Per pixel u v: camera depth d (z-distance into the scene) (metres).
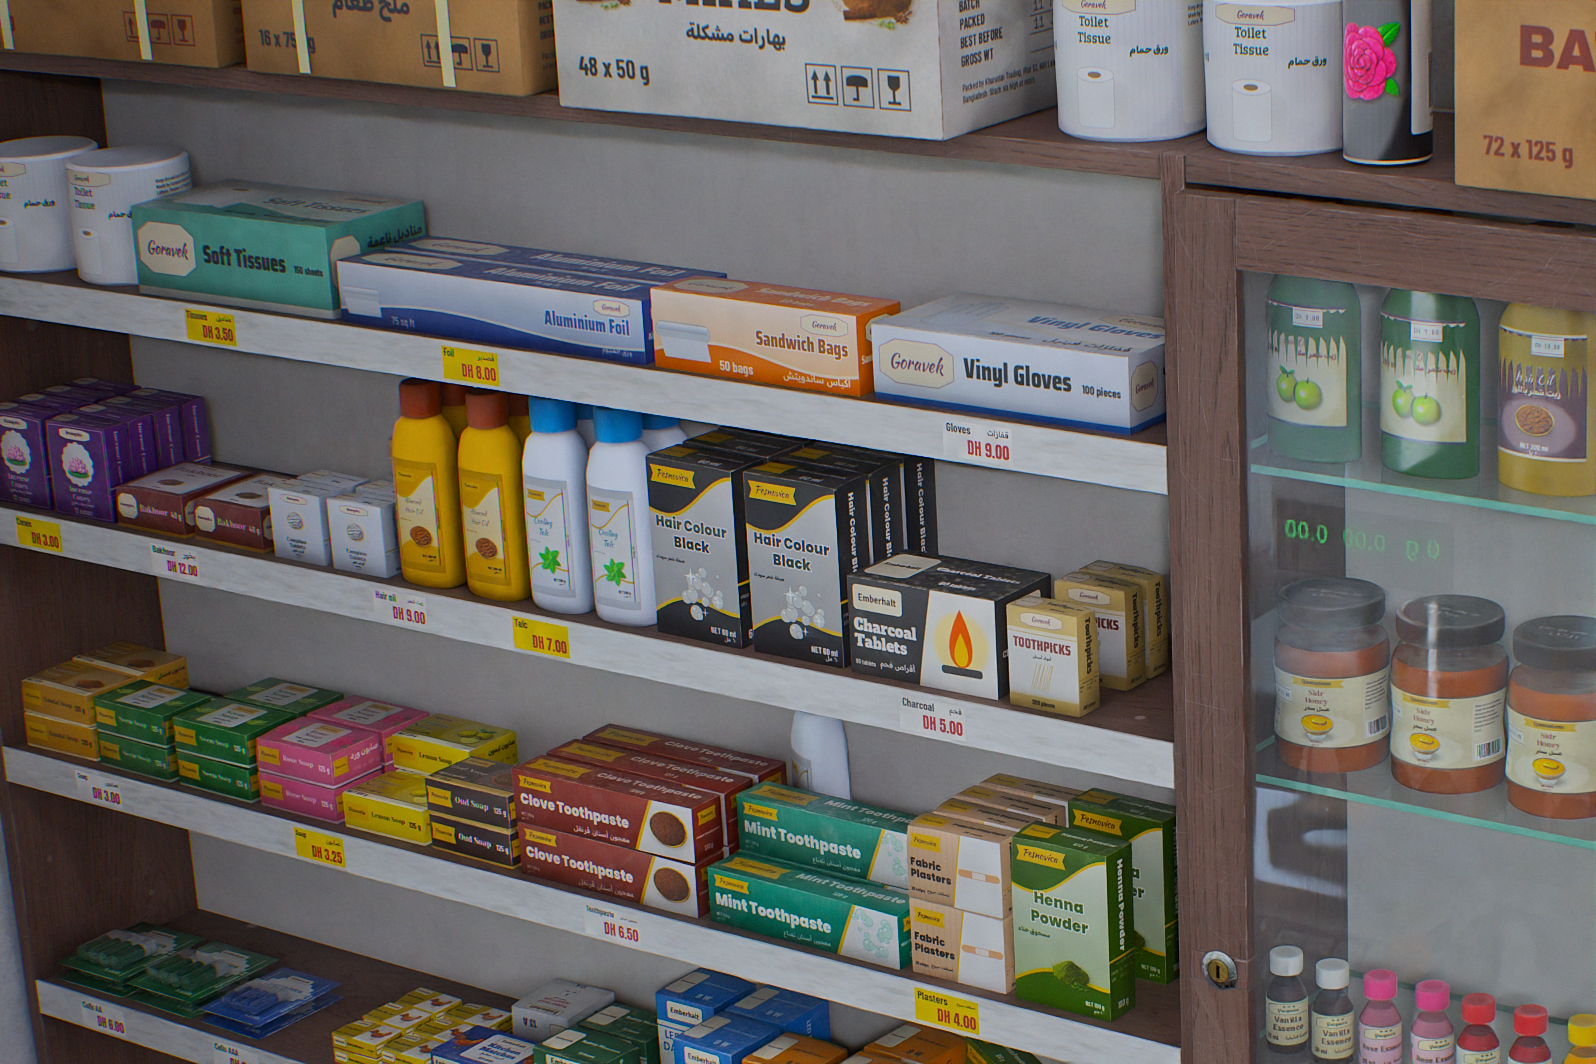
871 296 2.768
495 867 2.924
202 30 2.782
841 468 2.651
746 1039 2.867
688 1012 2.943
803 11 2.420
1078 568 2.737
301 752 3.020
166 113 3.149
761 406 2.591
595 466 2.730
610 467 2.721
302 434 3.174
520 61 2.601
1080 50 2.364
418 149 2.990
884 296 2.761
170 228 2.913
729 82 2.475
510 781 2.929
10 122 3.108
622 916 2.832
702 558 2.695
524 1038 3.058
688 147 2.825
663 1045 2.972
